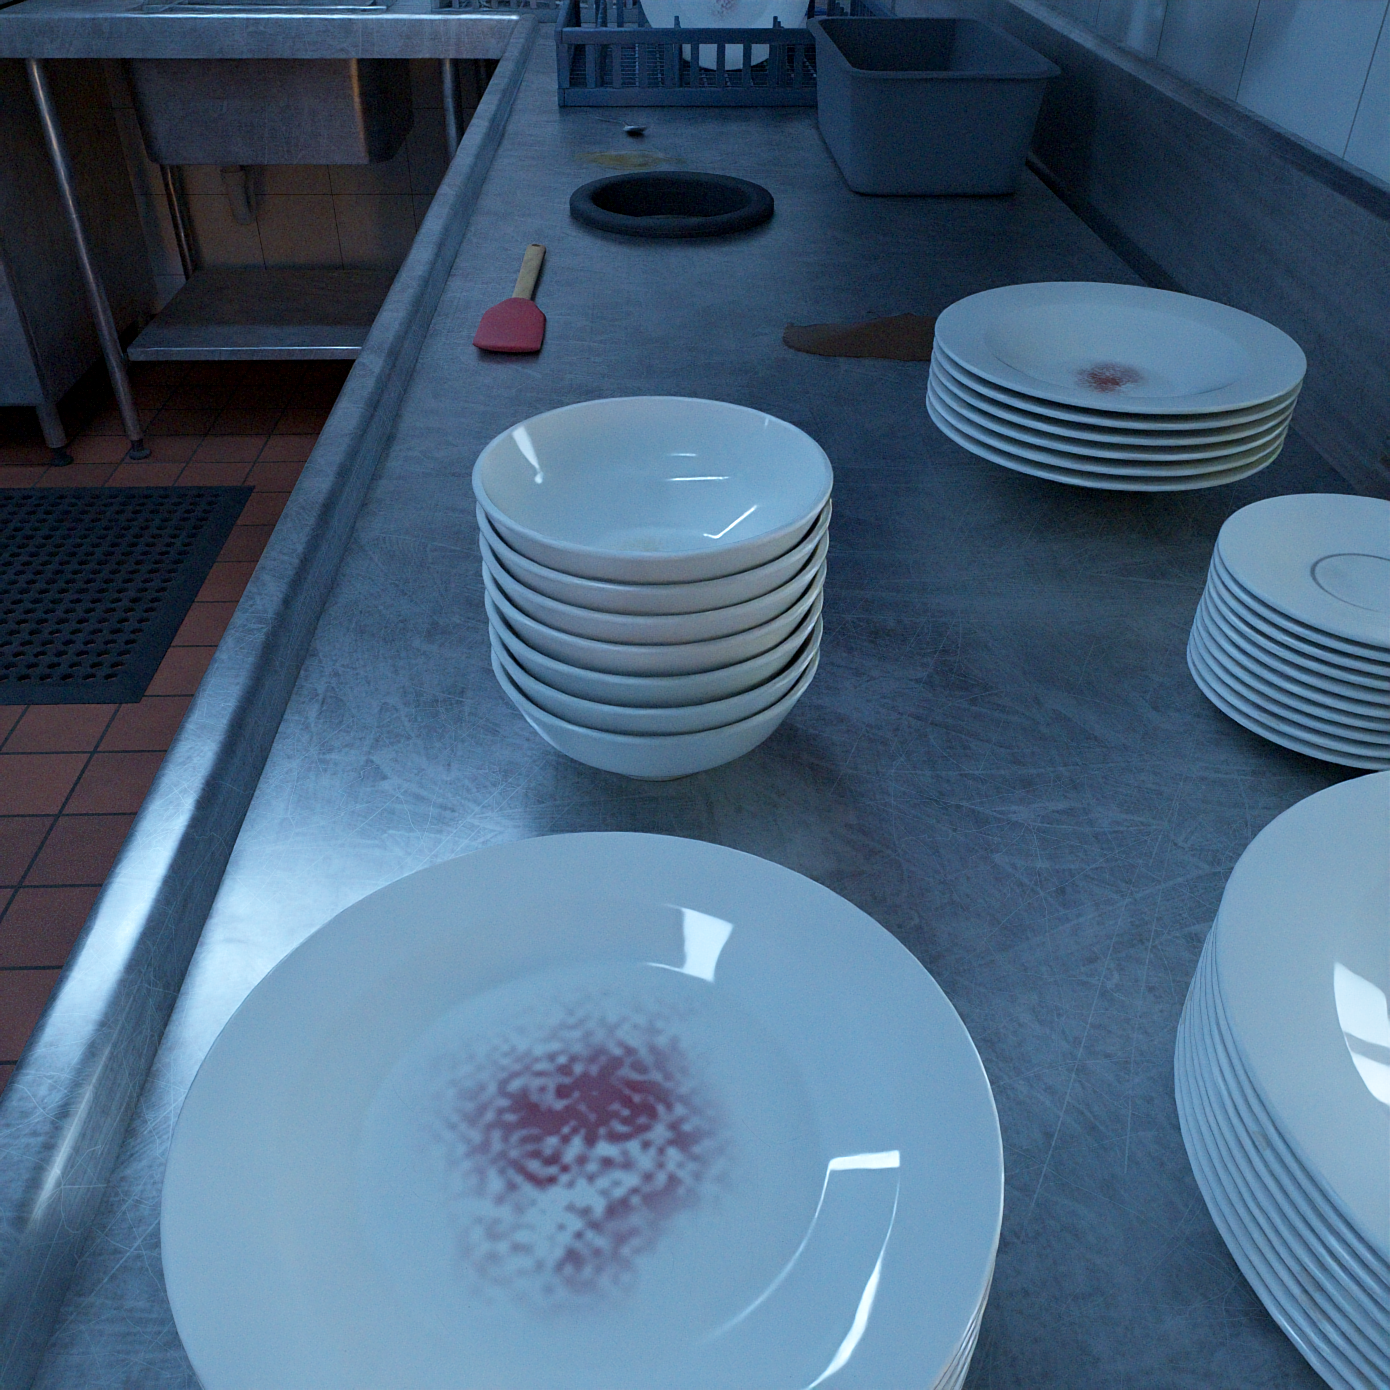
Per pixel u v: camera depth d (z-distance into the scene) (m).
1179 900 0.524
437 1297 0.298
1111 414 0.743
